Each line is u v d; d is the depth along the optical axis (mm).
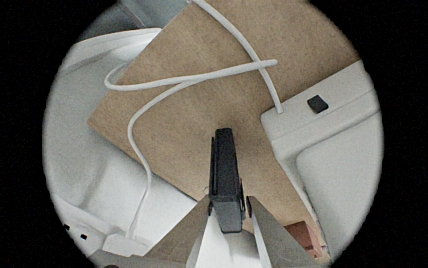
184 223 102
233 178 153
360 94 109
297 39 137
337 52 139
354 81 120
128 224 215
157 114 200
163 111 197
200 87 175
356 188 75
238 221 165
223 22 124
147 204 259
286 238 82
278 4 118
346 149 92
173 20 131
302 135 124
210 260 311
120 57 372
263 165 261
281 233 87
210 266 302
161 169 277
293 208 368
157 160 261
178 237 85
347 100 115
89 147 218
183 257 68
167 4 633
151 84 154
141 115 202
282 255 67
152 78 169
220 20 123
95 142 230
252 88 173
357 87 114
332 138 106
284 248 73
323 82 146
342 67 149
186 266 61
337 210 75
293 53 146
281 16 125
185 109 194
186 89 177
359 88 112
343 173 85
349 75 128
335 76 140
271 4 118
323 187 89
